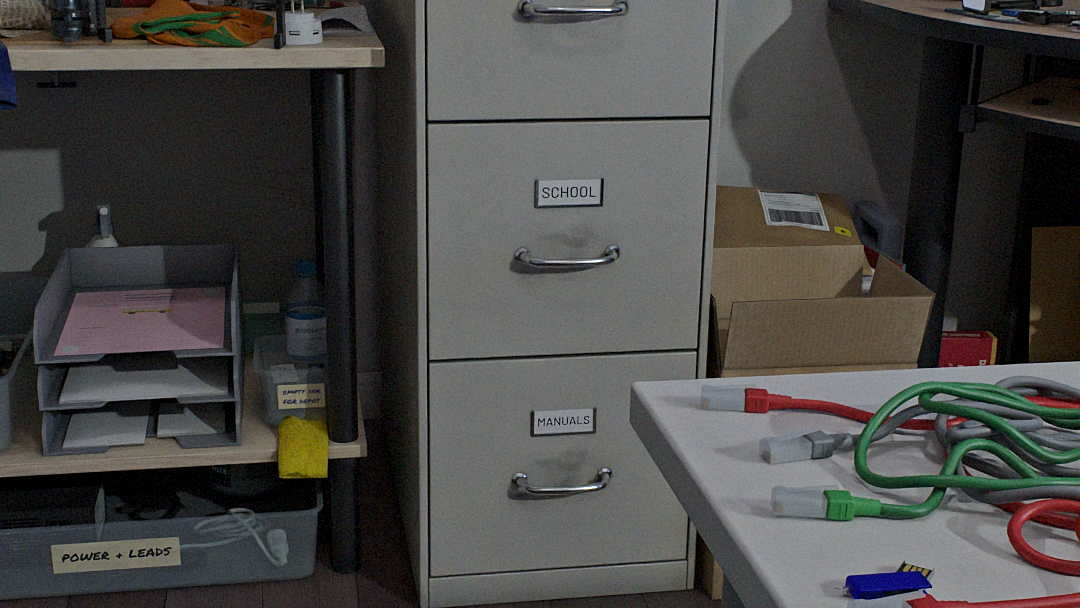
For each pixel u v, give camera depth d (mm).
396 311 2118
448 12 1675
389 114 2109
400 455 2146
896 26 2149
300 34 1748
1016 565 575
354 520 1977
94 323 1988
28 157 2318
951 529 605
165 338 1931
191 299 2099
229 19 1825
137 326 1978
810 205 2397
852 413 718
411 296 1856
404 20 1805
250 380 2159
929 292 1888
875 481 637
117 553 1917
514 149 1739
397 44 1923
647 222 1796
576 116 1739
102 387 1922
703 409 731
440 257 1764
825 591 553
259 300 2454
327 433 1953
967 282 2670
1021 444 647
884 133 2553
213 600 1925
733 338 1838
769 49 2470
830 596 549
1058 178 2476
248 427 1984
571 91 1729
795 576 564
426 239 1787
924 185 2290
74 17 1734
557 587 1932
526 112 1727
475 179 1742
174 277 2169
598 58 1722
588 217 1781
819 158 2546
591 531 1915
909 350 1885
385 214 2270
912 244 2328
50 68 1688
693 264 1823
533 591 1928
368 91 2377
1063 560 568
